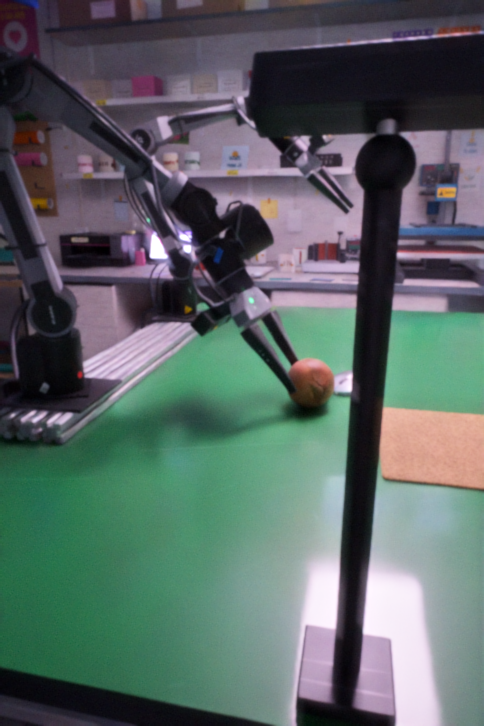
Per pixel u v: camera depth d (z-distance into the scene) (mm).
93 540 468
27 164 3019
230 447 646
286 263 2542
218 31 2588
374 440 267
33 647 355
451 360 1001
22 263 654
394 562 437
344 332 1223
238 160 2774
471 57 202
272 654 349
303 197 2795
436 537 470
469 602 393
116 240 2700
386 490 547
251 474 581
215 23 2473
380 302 243
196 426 708
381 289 241
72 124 632
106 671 336
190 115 1087
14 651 352
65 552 452
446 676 332
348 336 1186
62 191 3107
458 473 575
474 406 773
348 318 1373
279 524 490
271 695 319
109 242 2710
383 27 2469
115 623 375
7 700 371
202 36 2665
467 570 427
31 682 338
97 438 673
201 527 486
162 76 2771
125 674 334
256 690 323
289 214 2800
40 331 674
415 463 597
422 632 366
